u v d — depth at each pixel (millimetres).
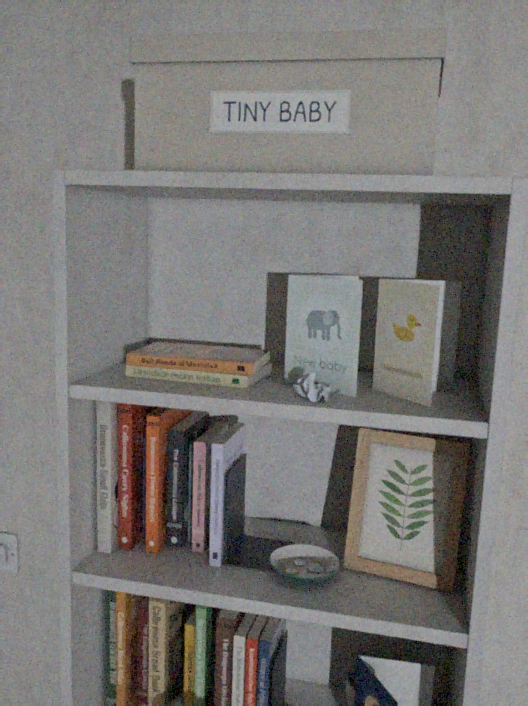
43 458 1393
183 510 1133
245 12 1162
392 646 1248
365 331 1169
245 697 1104
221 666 1120
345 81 854
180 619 1212
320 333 1005
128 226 1150
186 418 1184
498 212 963
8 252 1337
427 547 1046
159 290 1243
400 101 844
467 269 1114
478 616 905
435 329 923
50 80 1261
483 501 880
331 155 872
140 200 1188
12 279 1345
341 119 862
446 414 903
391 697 1014
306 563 1082
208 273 1217
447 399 989
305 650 1290
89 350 1049
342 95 857
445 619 952
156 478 1094
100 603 1154
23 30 1258
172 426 1137
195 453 1099
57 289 972
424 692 1096
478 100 1100
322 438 1217
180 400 959
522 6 1064
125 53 1221
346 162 869
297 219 1165
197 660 1145
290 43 857
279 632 1150
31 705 1500
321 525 1243
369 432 1082
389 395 1001
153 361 1046
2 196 1321
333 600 991
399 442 1063
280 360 1212
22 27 1258
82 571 1048
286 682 1293
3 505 1434
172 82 900
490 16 1077
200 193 1040
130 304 1181
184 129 907
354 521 1082
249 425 1245
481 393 1013
